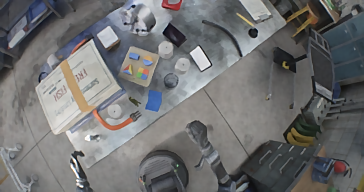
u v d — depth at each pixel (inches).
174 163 49.47
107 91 22.40
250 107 67.56
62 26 62.06
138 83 27.88
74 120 22.15
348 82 65.82
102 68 22.60
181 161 52.02
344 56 52.47
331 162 25.25
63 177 52.76
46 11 51.79
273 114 68.71
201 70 29.75
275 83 71.21
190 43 31.01
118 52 29.01
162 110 28.54
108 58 28.61
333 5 44.75
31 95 55.42
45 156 52.72
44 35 60.09
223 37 32.18
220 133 64.29
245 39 32.90
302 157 37.72
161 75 29.39
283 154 46.80
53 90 20.99
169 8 31.36
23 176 48.12
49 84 21.00
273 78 71.44
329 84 43.29
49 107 20.53
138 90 28.51
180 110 63.64
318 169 28.86
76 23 63.21
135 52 28.65
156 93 27.76
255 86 69.34
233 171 62.64
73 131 25.46
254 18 34.09
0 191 41.39
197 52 29.21
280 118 68.98
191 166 60.99
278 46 75.05
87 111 23.95
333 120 60.07
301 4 70.22
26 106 54.21
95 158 25.71
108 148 26.35
